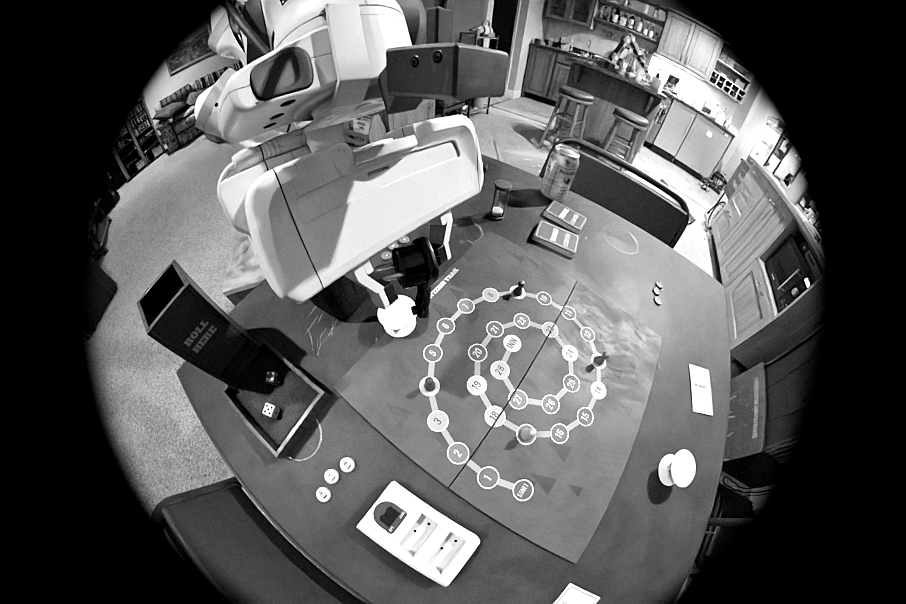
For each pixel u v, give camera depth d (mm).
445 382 328
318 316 370
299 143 121
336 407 301
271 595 146
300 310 373
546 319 390
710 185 2615
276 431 269
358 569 195
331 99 116
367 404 305
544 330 379
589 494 252
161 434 710
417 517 219
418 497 251
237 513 228
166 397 816
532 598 181
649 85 1649
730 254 1349
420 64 83
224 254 1340
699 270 498
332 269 146
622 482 260
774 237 863
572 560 206
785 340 720
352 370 327
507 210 537
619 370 347
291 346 339
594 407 316
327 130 2381
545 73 3033
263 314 363
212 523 183
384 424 293
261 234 111
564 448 286
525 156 1437
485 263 444
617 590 173
